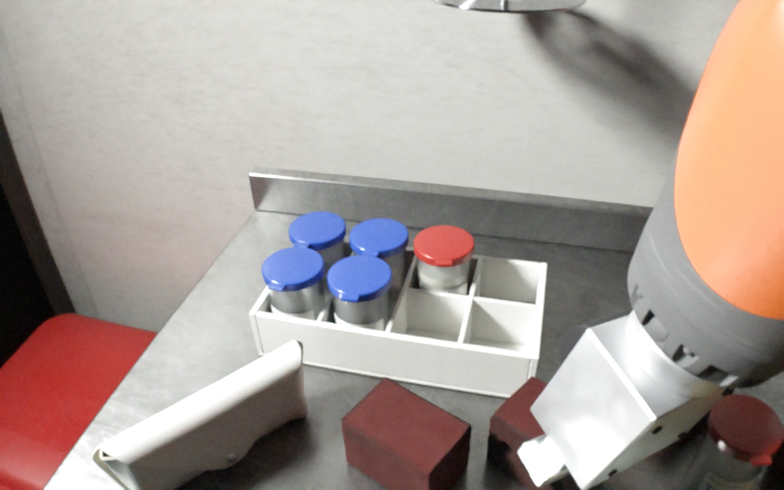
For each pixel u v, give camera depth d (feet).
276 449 1.445
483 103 2.163
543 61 2.019
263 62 2.292
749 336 0.739
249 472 1.388
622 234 2.032
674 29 1.834
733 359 0.776
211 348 1.747
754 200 0.643
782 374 1.544
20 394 2.588
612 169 2.170
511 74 2.076
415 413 1.321
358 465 1.373
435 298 1.682
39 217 3.165
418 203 2.179
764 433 1.099
